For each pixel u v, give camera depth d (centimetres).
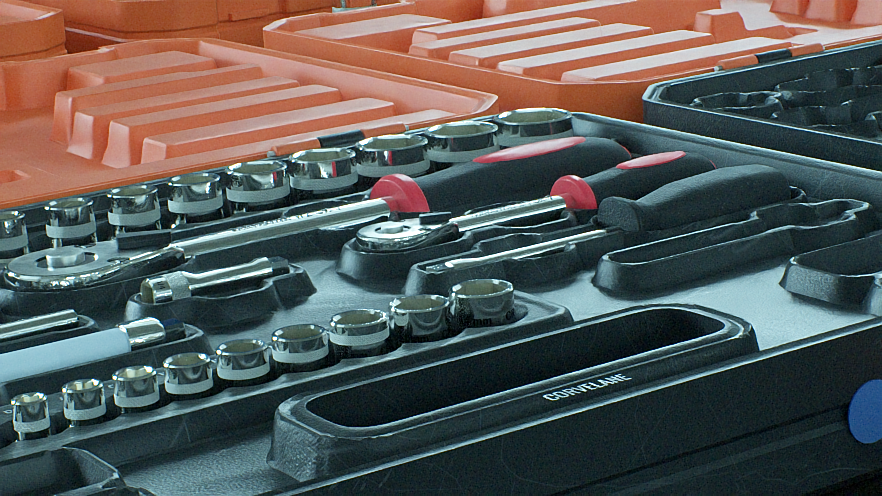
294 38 115.9
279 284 68.3
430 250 70.7
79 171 96.3
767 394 55.4
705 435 54.4
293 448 52.6
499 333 60.8
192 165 84.2
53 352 60.6
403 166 82.0
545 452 51.6
